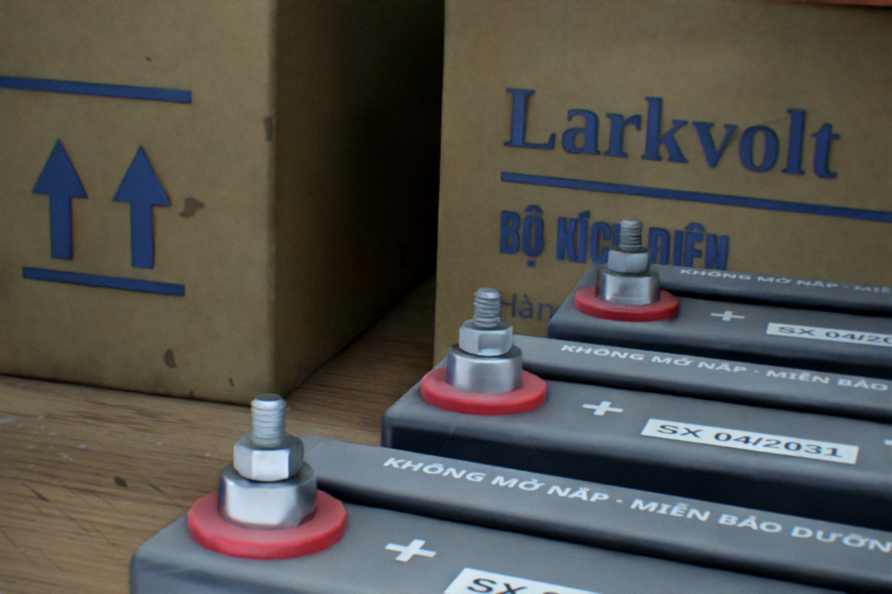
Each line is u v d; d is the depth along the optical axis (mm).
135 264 596
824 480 311
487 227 580
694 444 323
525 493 284
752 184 541
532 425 330
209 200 582
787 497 314
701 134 543
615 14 544
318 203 619
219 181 579
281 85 571
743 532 271
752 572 263
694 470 318
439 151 780
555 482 290
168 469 537
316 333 634
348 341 675
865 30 517
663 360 361
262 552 263
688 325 405
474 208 580
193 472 536
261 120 569
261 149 572
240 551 264
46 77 588
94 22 578
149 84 578
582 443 325
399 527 278
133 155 586
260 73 565
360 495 285
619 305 409
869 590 257
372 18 658
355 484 286
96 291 604
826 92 526
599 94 553
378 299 709
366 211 677
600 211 563
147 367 606
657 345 401
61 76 586
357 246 671
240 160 575
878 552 265
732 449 321
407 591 254
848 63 522
